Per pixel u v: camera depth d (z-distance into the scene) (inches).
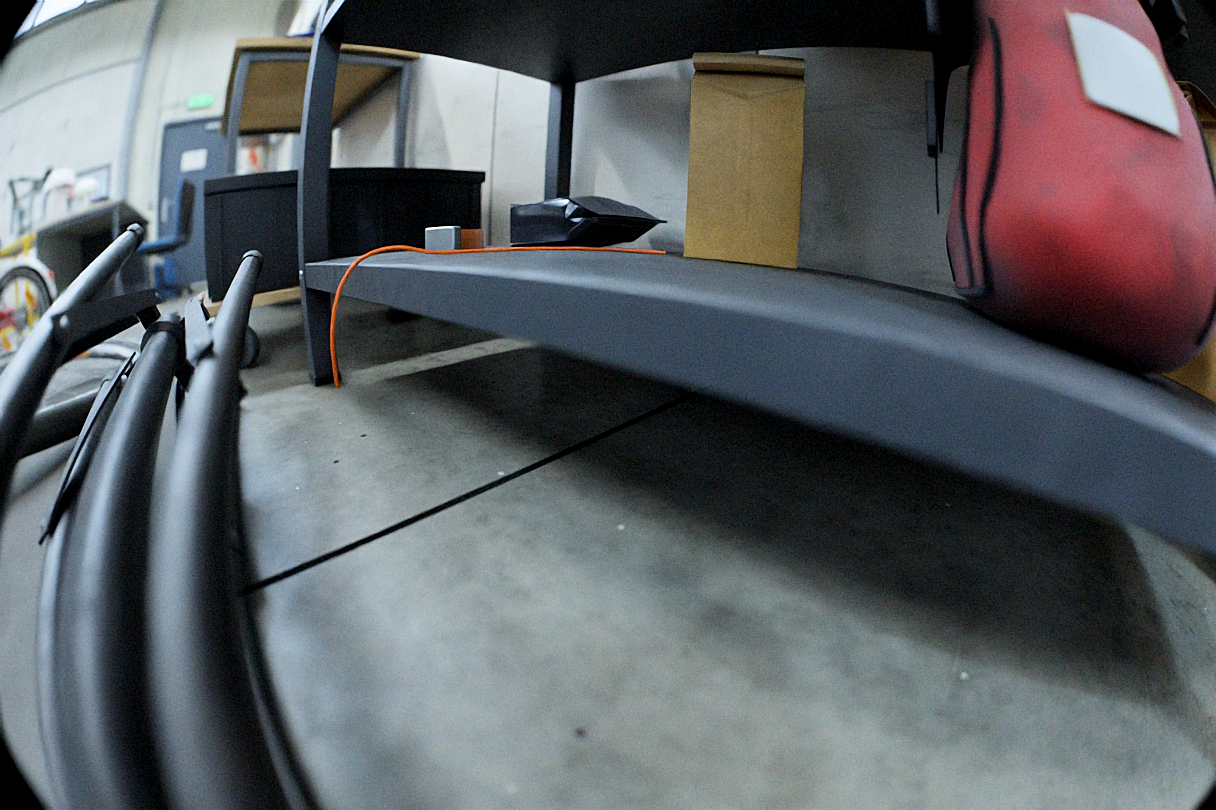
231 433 4.71
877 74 15.83
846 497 12.50
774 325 4.63
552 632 7.68
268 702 4.74
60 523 3.21
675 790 4.71
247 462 11.92
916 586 8.58
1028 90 3.51
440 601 8.08
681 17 15.60
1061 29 2.41
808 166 19.97
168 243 71.31
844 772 4.64
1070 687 4.48
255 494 10.36
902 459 14.94
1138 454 2.18
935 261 17.29
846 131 18.05
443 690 6.09
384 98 46.65
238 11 91.97
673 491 12.75
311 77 13.73
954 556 9.43
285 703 4.88
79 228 46.11
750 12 14.17
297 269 23.07
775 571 9.49
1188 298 2.24
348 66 36.01
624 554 10.03
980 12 4.04
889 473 13.91
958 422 3.56
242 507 9.64
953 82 13.49
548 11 15.24
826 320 4.26
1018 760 3.62
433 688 6.08
